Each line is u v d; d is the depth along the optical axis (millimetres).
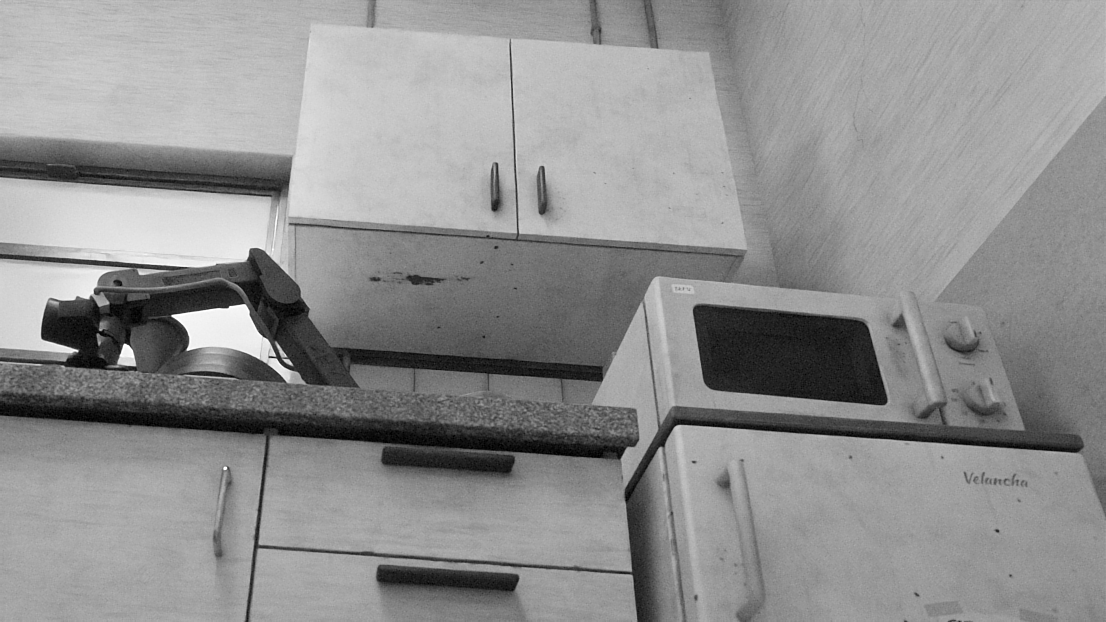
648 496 1134
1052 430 1211
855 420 1070
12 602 1016
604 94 1754
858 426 1066
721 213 1616
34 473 1093
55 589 1025
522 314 1740
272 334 1447
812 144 1908
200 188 2194
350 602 1030
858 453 1051
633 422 1112
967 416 1148
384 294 1717
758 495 1020
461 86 1750
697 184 1648
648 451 1140
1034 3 1300
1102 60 1172
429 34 1819
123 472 1098
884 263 1620
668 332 1181
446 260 1636
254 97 2236
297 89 2255
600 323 1748
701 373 1153
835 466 1042
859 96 1741
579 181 1641
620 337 1777
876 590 971
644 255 1600
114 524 1065
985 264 1362
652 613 1091
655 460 1118
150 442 1119
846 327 1210
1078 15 1217
